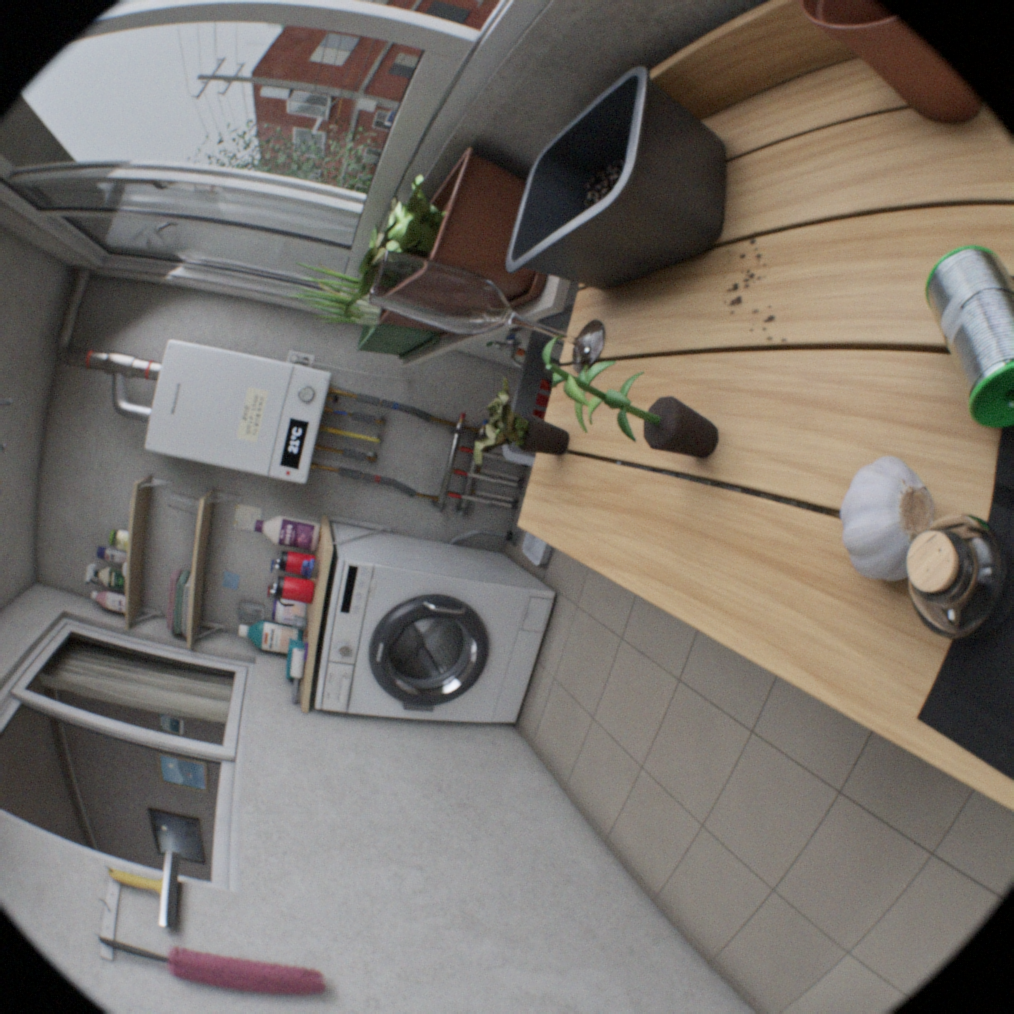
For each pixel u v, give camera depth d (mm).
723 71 263
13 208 661
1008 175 89
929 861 474
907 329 180
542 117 462
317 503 2173
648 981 776
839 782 763
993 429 134
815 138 225
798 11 149
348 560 1665
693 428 293
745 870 883
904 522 149
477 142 550
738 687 1106
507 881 1133
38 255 1076
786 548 245
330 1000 592
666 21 246
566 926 980
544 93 412
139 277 1598
